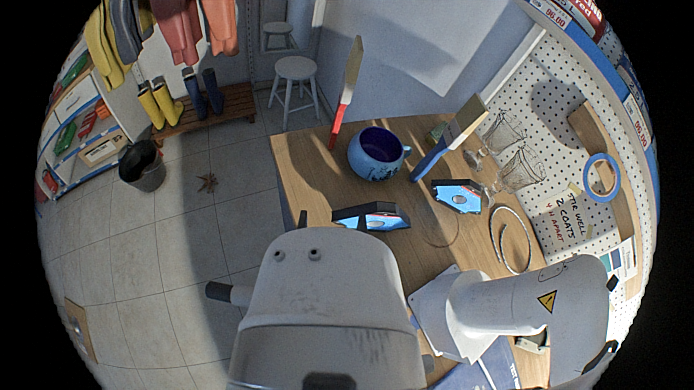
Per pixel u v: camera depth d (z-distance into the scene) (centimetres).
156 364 63.3
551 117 36.1
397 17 71.4
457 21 49.8
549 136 38.3
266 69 154.1
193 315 86.0
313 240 9.4
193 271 96.6
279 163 38.0
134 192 102.8
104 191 93.7
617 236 22.1
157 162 99.3
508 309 17.3
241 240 112.1
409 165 45.2
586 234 31.8
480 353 22.9
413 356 5.4
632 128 8.6
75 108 43.1
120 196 97.7
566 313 10.5
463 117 27.3
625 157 18.1
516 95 43.4
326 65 149.4
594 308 8.0
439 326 26.0
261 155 139.4
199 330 83.3
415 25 65.5
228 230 112.5
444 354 27.8
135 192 103.0
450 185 37.1
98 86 50.5
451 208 42.3
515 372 26.2
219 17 60.2
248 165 133.8
